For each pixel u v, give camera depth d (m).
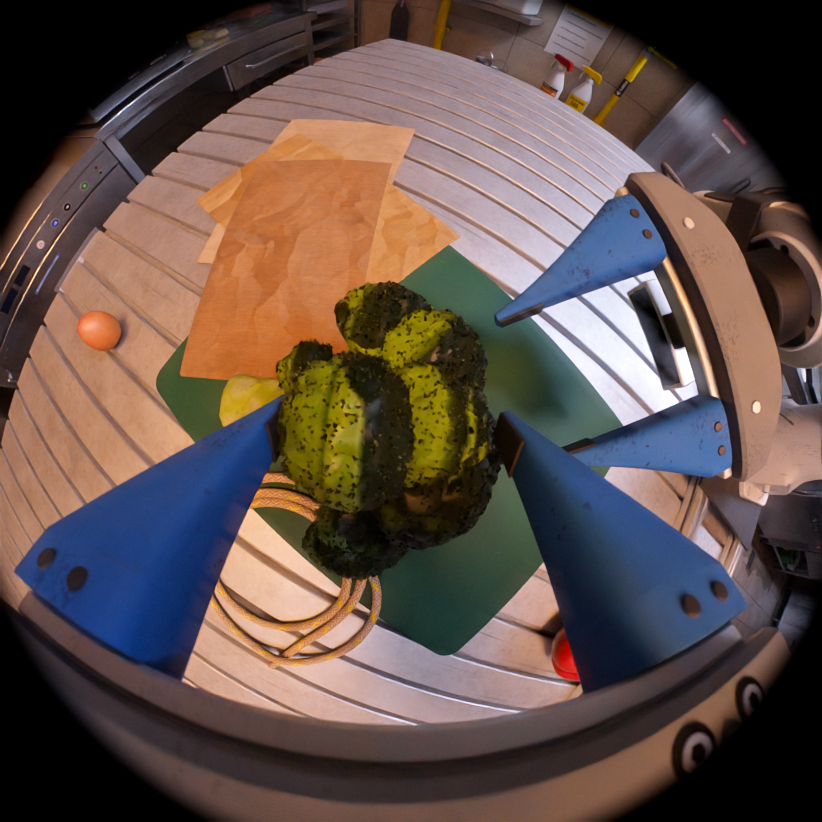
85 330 0.168
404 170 0.272
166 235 0.234
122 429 0.226
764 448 0.066
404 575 0.237
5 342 0.278
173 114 0.632
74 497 0.197
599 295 0.287
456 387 0.089
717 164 0.420
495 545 0.248
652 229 0.077
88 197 0.328
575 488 0.058
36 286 0.317
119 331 0.208
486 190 0.282
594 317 0.282
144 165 0.727
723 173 0.428
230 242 0.239
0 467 0.168
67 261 0.380
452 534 0.101
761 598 1.492
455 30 0.536
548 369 0.267
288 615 0.223
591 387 0.272
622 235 0.083
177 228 0.236
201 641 0.206
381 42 0.315
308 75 0.282
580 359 0.275
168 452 0.221
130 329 0.223
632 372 0.283
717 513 0.293
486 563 0.245
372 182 0.261
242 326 0.236
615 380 0.290
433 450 0.083
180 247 0.236
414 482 0.093
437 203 0.277
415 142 0.279
